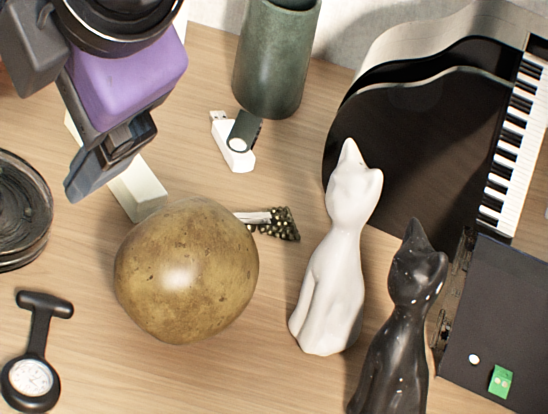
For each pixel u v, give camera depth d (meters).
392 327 0.974
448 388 1.054
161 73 0.773
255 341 1.041
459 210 1.116
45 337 0.986
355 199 0.996
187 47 1.263
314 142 1.214
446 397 1.047
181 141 1.174
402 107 1.087
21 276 1.030
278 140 1.204
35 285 1.028
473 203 1.109
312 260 1.029
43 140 1.135
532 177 1.251
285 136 1.210
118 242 1.077
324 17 1.286
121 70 0.766
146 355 1.007
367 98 1.093
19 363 0.961
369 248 1.138
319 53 1.301
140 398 0.979
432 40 1.118
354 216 1.001
